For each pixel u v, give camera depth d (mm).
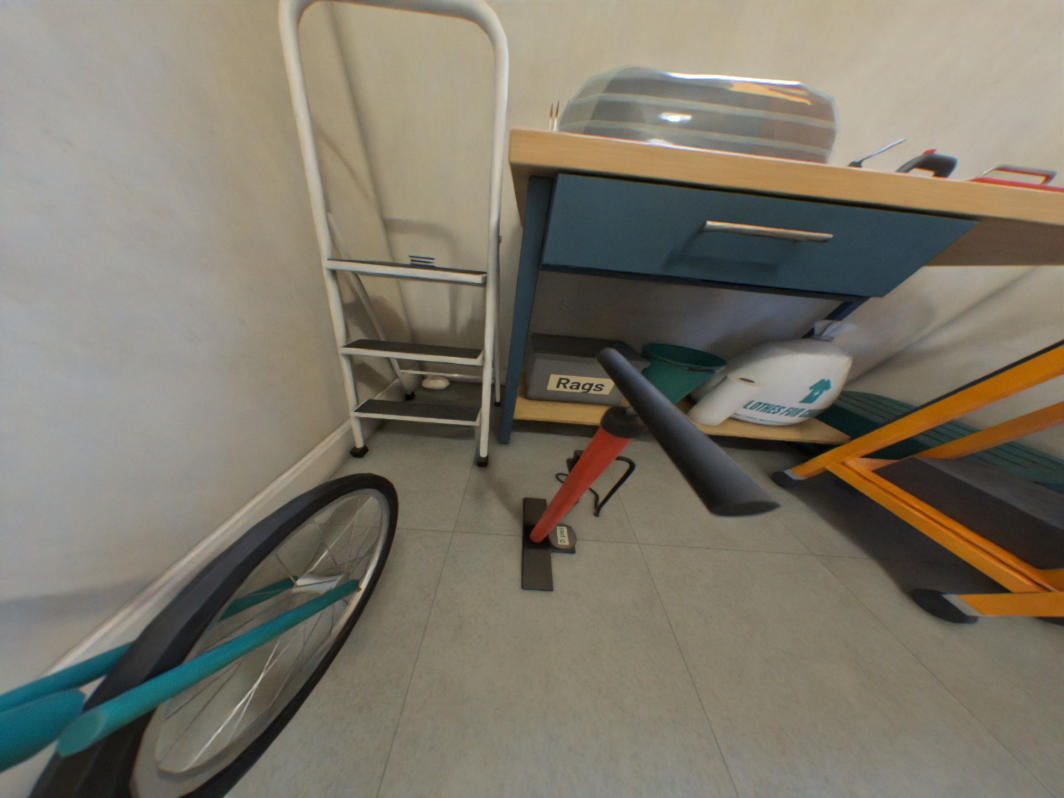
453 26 528
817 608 516
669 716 370
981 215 332
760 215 341
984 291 890
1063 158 637
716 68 555
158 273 329
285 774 303
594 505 697
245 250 426
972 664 457
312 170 452
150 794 173
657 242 371
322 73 520
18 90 227
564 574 531
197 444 398
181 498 387
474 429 964
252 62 398
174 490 377
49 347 260
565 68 563
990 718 398
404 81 586
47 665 287
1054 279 796
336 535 560
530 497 702
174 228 338
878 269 386
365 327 785
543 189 354
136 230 306
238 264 419
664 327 1052
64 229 259
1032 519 455
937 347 999
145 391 333
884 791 330
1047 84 553
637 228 359
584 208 344
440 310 1035
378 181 727
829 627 488
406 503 649
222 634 404
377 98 608
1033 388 804
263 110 423
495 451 861
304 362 577
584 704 373
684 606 498
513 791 306
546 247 382
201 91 345
